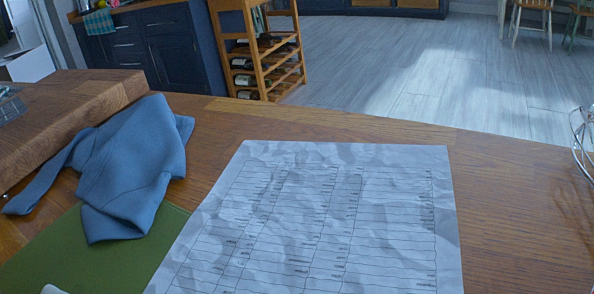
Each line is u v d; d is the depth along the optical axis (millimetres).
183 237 268
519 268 197
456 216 246
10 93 840
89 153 387
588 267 180
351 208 274
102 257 260
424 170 296
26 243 291
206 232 270
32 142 394
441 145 322
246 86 2373
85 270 250
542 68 2464
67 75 639
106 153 361
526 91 2180
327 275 220
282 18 4902
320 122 394
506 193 255
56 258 264
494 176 274
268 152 358
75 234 288
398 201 271
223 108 465
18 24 2987
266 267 233
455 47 3043
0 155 372
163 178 316
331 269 224
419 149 323
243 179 327
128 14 2298
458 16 3969
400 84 2517
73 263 257
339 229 258
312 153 345
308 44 3634
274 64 2343
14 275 250
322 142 358
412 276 210
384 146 336
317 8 4616
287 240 253
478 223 237
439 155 310
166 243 266
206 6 2105
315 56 3279
